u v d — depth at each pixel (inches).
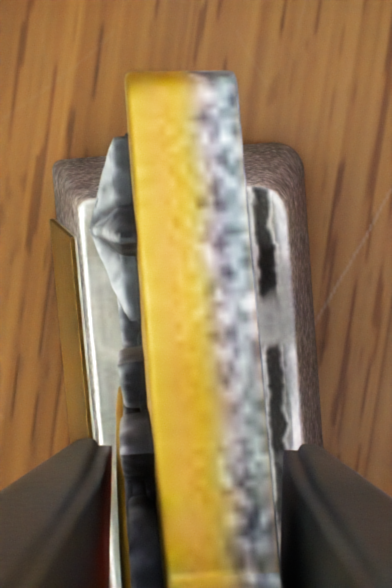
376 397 7.82
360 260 7.71
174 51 7.54
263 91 7.58
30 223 7.65
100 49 7.53
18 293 7.70
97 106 7.57
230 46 7.54
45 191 7.62
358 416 7.83
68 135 7.59
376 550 3.37
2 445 7.81
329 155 7.63
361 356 7.78
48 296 7.70
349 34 7.54
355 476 4.16
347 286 7.73
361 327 7.76
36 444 7.81
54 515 3.64
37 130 7.58
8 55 7.52
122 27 7.51
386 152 7.63
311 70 7.57
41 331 7.73
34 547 3.34
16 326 7.72
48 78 7.54
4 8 7.49
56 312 7.71
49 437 7.81
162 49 7.53
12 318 7.71
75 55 7.53
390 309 7.75
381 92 7.59
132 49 7.53
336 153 7.63
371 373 7.80
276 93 7.58
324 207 7.67
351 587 3.22
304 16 7.53
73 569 3.63
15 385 7.76
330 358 7.78
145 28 7.52
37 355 7.74
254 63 7.55
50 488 3.91
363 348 7.78
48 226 7.65
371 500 3.87
